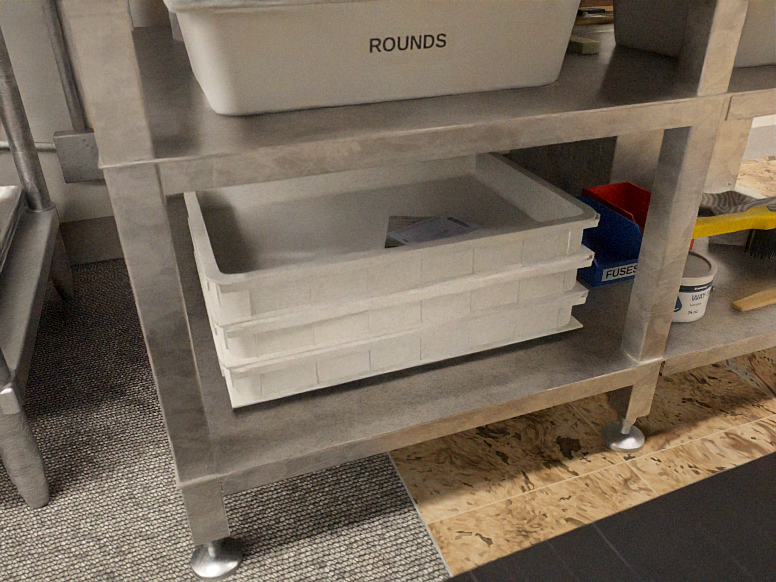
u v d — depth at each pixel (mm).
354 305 746
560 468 890
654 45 881
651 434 947
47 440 953
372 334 786
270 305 722
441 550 776
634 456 909
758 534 509
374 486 866
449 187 1063
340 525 810
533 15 662
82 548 785
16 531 809
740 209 1129
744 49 774
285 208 993
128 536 800
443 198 1020
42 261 1029
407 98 670
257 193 1002
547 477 876
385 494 854
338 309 741
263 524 813
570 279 864
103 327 1224
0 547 788
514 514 822
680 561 488
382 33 620
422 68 655
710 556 492
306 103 633
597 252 1121
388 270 756
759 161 2020
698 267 920
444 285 781
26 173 1172
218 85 599
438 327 806
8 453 780
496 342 868
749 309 950
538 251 822
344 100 645
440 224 928
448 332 815
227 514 828
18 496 859
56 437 959
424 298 777
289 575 749
